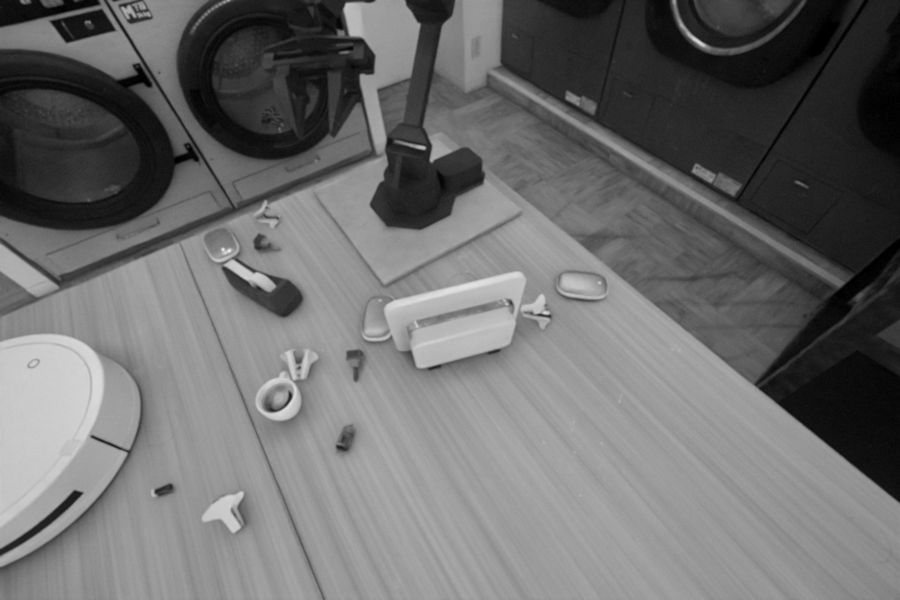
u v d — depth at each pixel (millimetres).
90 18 1437
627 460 657
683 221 2066
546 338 794
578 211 2132
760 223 1903
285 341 807
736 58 1616
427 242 937
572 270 892
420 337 667
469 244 947
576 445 673
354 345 797
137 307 868
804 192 1712
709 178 2021
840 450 1212
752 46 1553
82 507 624
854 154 1518
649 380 736
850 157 1532
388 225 968
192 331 828
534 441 679
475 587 564
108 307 870
